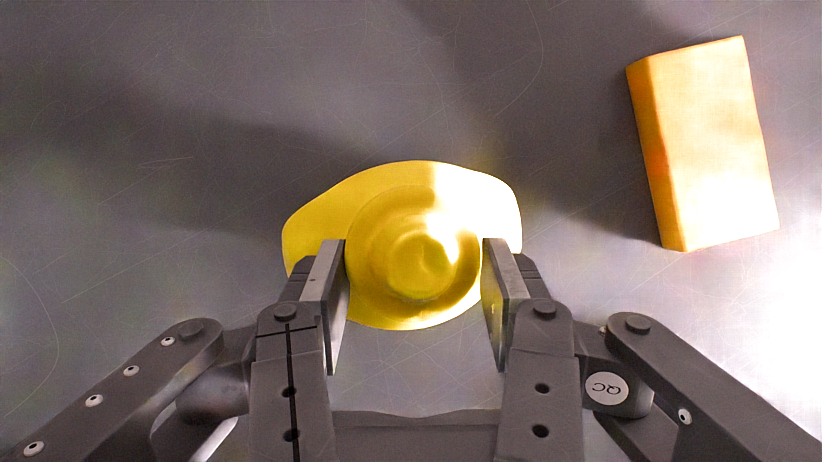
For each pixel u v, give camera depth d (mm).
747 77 303
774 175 335
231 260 303
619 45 321
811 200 338
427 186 155
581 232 324
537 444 69
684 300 333
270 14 299
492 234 167
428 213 140
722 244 333
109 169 294
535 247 321
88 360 298
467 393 321
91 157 293
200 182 300
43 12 287
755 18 329
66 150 292
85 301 296
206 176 300
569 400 77
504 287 120
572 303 325
